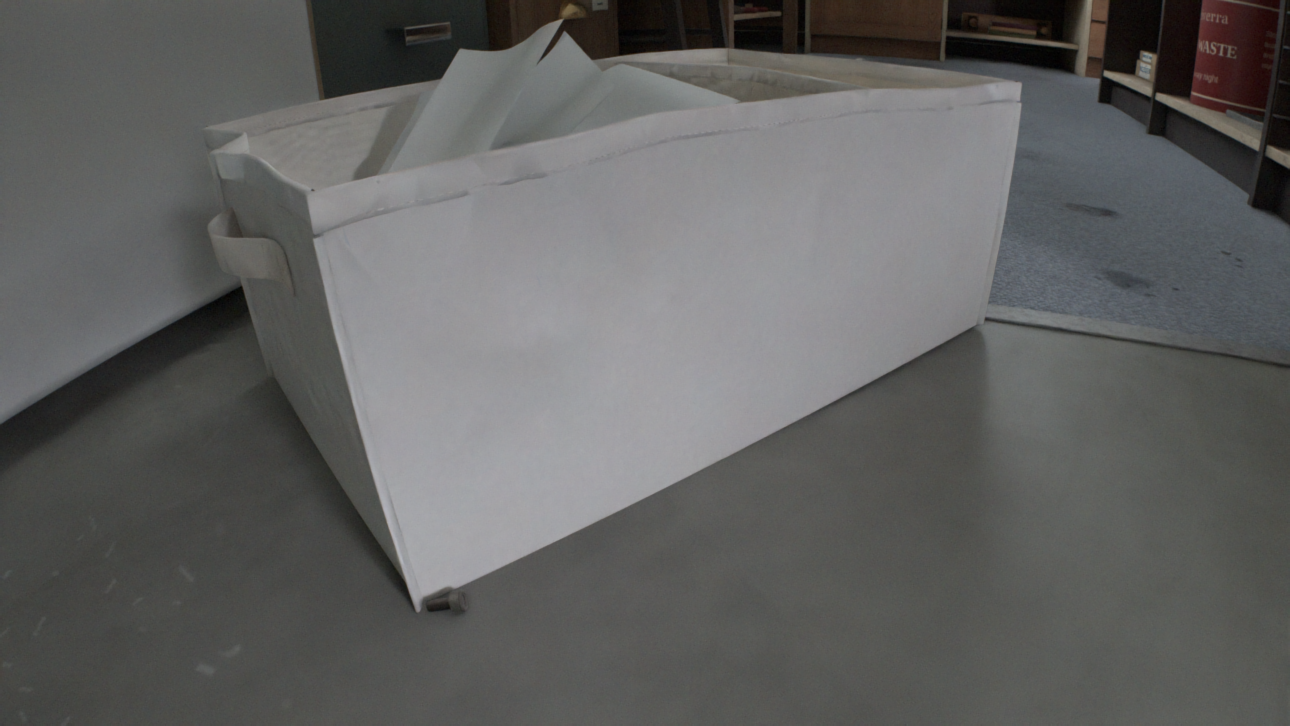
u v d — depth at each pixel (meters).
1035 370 0.510
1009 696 0.270
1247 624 0.280
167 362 0.579
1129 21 1.858
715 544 0.367
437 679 0.294
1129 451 0.413
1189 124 1.325
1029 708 0.263
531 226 0.297
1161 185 1.047
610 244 0.329
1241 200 0.992
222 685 0.285
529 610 0.330
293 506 0.401
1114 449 0.416
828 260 0.431
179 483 0.421
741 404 0.427
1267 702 0.240
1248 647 0.268
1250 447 0.404
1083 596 0.313
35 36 0.381
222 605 0.329
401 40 0.883
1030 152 1.231
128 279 0.500
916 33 3.047
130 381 0.550
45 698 0.266
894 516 0.377
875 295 0.472
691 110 0.338
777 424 0.451
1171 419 0.441
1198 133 1.273
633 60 0.653
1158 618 0.294
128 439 0.469
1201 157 1.258
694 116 0.339
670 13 1.433
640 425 0.382
